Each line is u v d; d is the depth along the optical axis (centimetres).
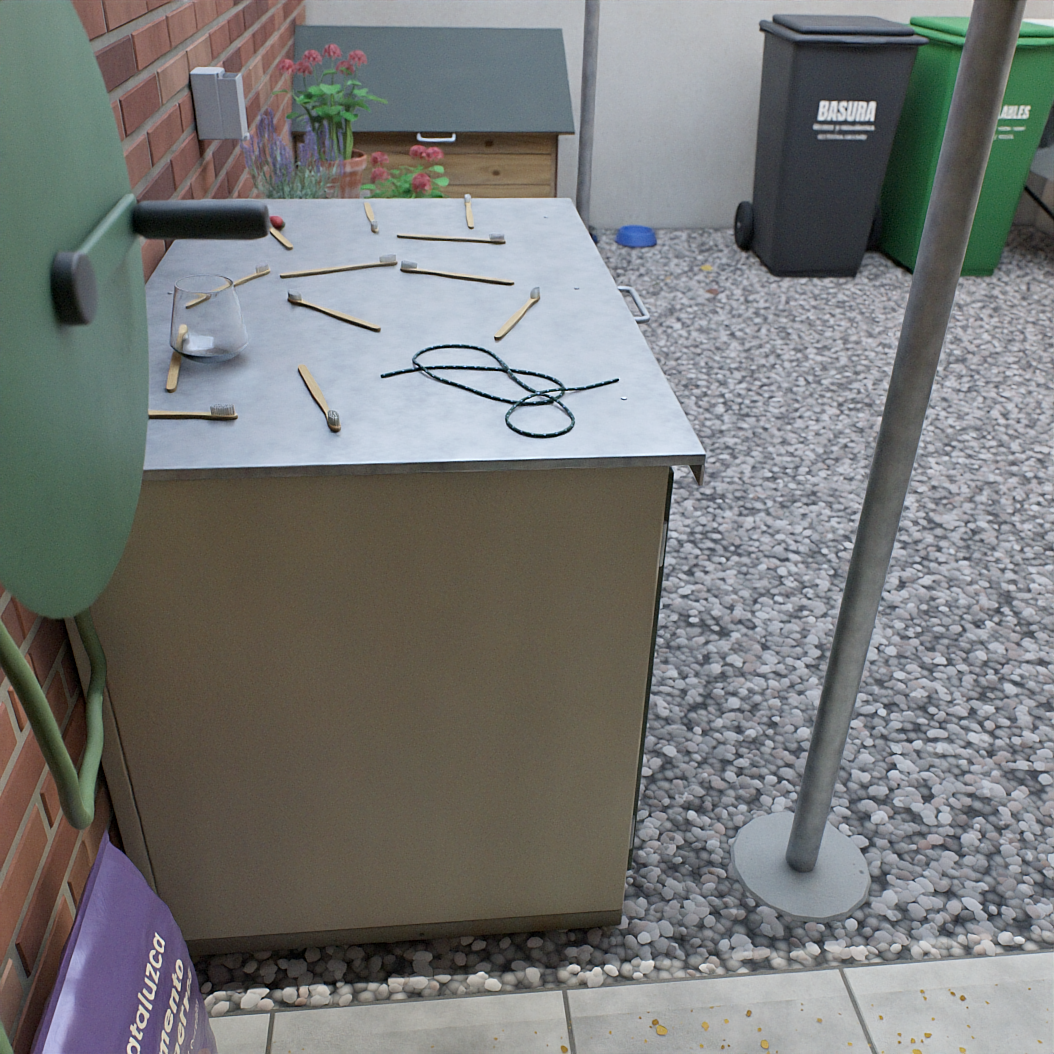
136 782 129.9
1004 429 302.6
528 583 120.1
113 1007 99.4
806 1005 143.8
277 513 112.0
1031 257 450.6
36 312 52.6
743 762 183.7
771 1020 141.8
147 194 160.7
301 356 132.4
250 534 113.0
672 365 338.2
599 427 116.6
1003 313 388.4
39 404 52.5
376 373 128.2
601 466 111.2
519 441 113.2
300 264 164.5
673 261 434.1
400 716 128.6
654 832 169.5
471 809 138.3
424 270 161.6
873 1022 141.8
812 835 157.9
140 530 111.4
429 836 140.2
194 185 195.3
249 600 117.5
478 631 123.0
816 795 153.7
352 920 147.5
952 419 307.5
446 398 122.4
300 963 147.4
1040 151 424.4
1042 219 487.5
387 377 127.2
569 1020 141.3
